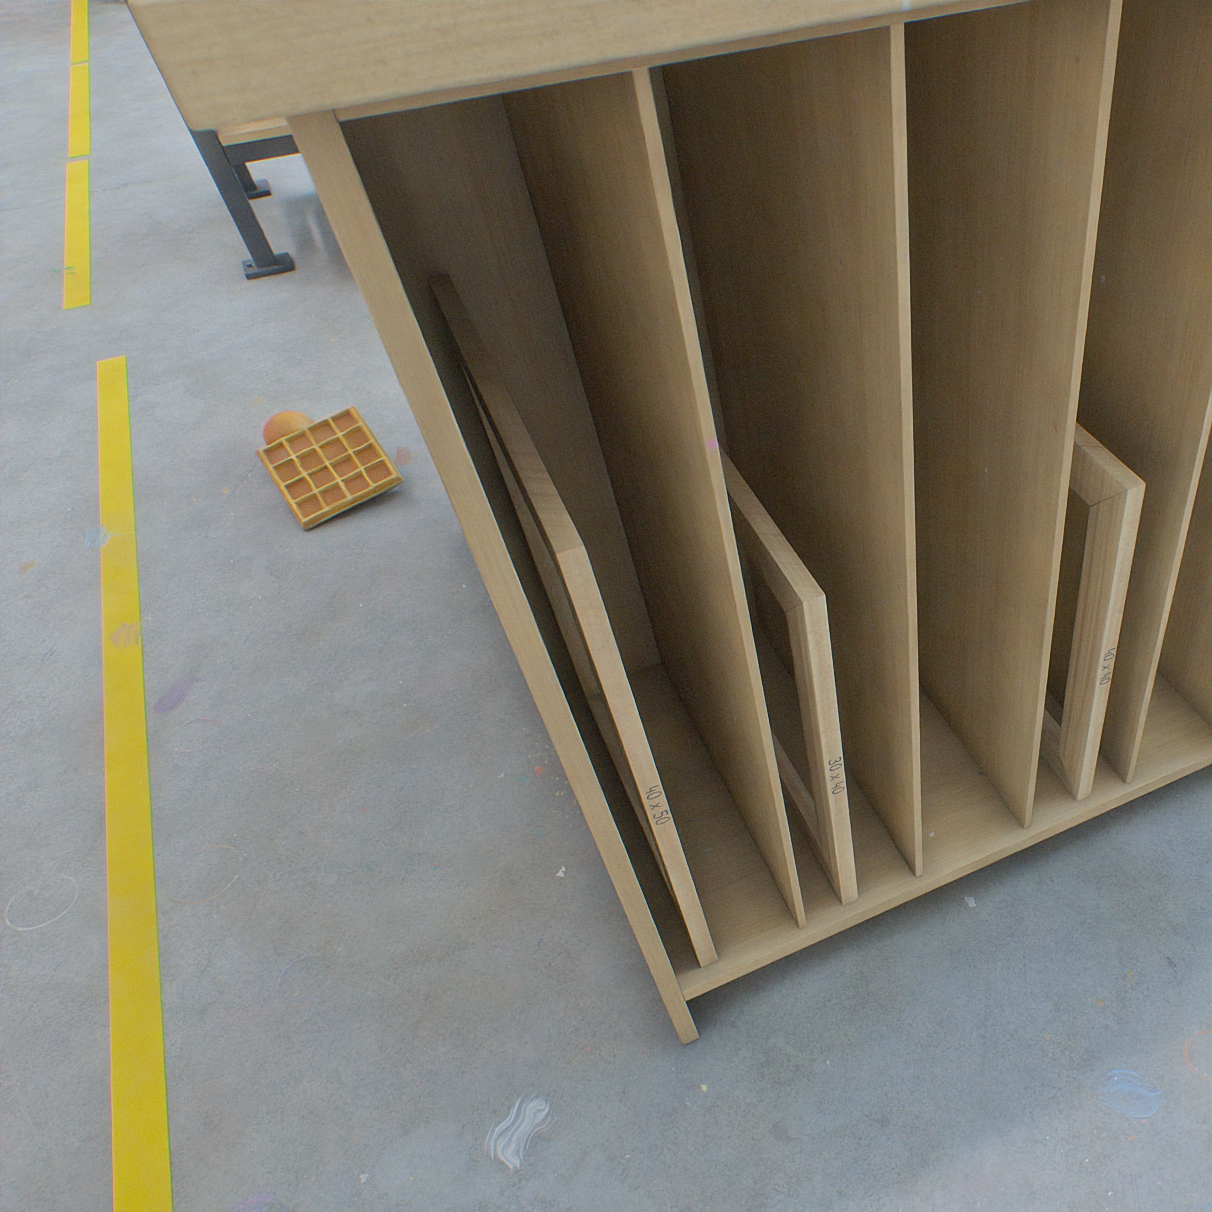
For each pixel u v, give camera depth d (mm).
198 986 1105
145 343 1986
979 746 1134
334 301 2085
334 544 1585
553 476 1043
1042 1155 980
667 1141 993
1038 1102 1013
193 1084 1035
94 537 1603
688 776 1156
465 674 1401
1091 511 883
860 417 732
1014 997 1086
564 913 1158
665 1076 1035
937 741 1185
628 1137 996
